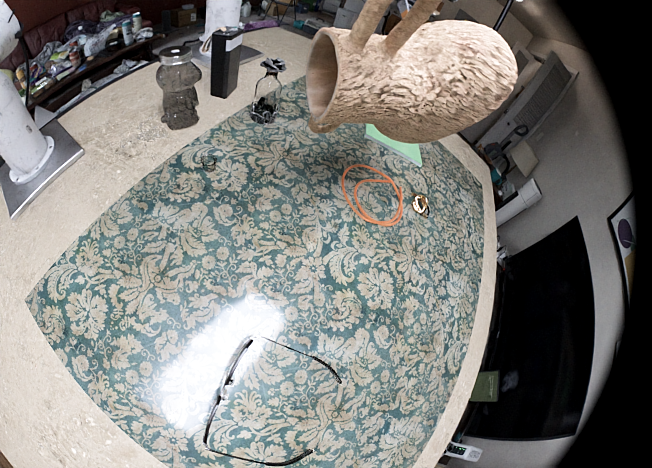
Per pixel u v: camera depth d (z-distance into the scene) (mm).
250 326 283
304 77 569
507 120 1127
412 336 299
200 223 334
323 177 404
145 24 1820
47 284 257
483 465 244
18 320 223
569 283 276
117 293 275
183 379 243
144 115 423
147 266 297
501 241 1066
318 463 206
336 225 364
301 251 337
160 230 321
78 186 333
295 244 340
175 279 295
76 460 153
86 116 410
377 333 296
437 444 210
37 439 146
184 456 196
